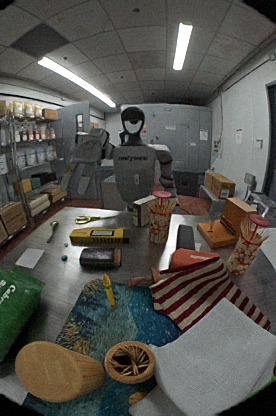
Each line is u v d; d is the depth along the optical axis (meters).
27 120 1.749
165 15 0.455
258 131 1.226
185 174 2.863
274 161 1.081
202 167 3.439
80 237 0.327
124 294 0.198
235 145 1.965
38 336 0.109
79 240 0.331
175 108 2.967
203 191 2.838
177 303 0.167
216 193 2.145
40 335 0.111
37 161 2.079
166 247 0.308
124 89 2.890
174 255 0.233
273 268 0.177
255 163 1.433
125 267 0.259
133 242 0.332
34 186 1.995
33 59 0.957
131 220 0.430
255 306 0.118
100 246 0.320
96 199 2.970
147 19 0.557
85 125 2.357
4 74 0.954
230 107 1.837
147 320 0.152
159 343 0.116
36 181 2.029
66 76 1.728
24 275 0.192
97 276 0.237
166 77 2.113
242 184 1.841
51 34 0.594
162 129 3.221
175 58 1.338
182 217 0.433
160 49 1.163
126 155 0.614
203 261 0.195
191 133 3.149
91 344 0.115
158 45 1.068
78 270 0.248
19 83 1.361
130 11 0.435
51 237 0.335
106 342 0.120
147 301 0.184
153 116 3.096
